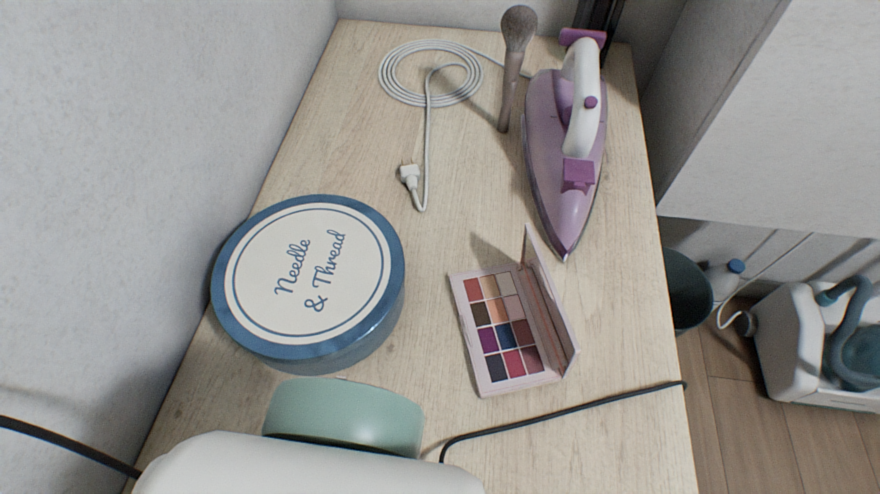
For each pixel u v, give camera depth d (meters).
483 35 0.768
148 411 0.420
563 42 0.570
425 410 0.434
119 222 0.359
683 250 1.220
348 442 0.178
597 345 0.471
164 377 0.437
